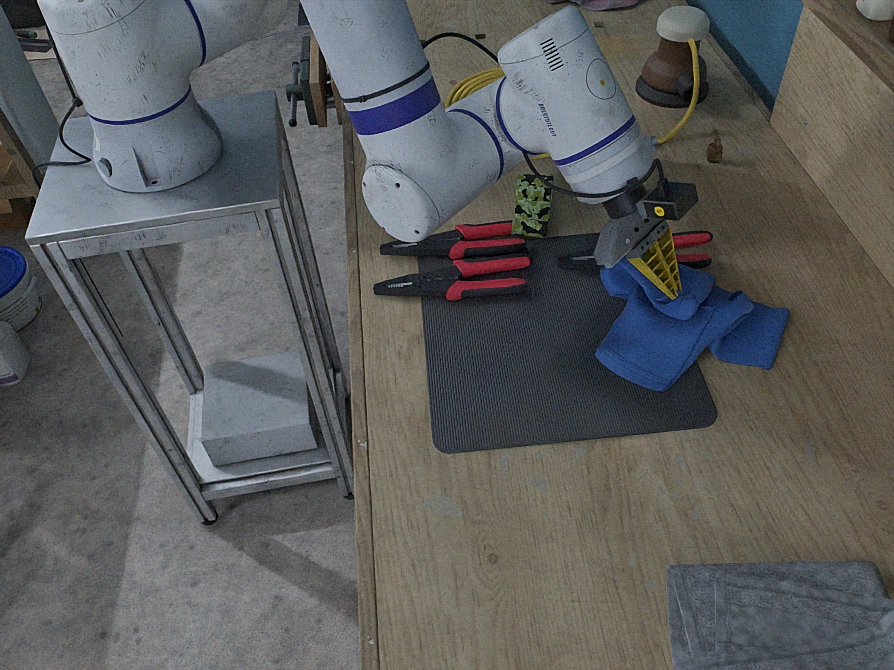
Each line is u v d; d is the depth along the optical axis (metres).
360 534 0.762
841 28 0.851
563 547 0.742
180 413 1.964
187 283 2.304
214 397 1.674
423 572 0.731
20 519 1.771
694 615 0.674
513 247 1.019
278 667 1.512
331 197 2.562
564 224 1.076
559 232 1.065
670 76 1.242
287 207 1.481
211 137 1.176
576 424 0.835
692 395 0.854
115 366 1.320
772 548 0.730
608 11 1.525
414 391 0.884
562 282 0.990
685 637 0.665
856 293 0.955
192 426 1.761
